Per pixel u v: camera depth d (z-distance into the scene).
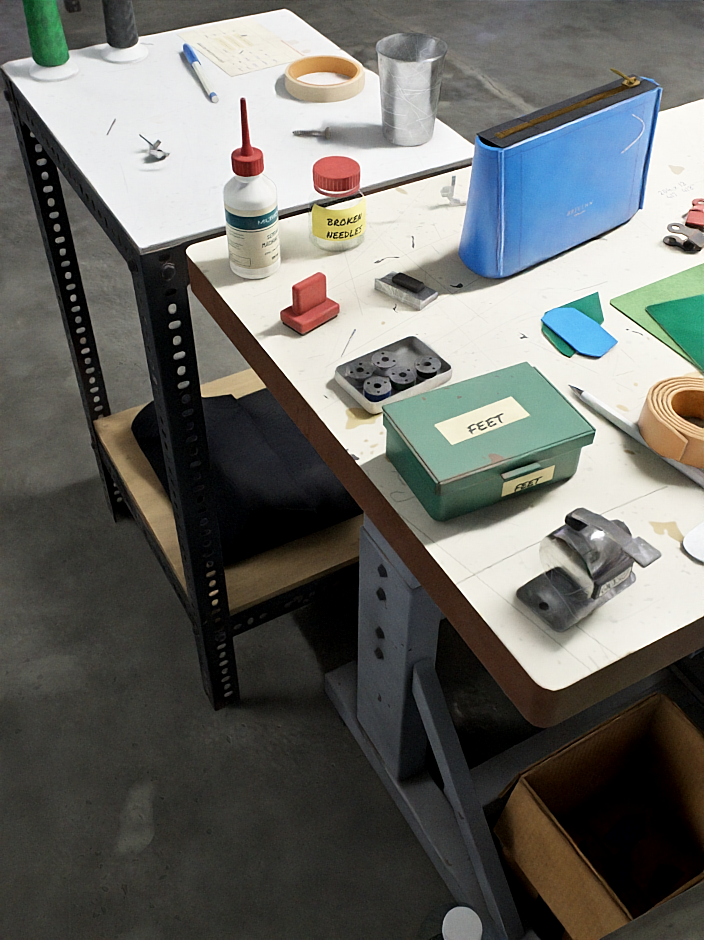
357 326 0.821
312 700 1.444
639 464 0.704
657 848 1.278
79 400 1.923
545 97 2.897
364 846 1.289
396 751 1.252
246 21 1.290
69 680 1.468
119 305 2.150
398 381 0.749
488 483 0.653
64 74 1.158
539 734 1.327
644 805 1.319
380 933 1.213
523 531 0.658
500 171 0.795
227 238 0.858
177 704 1.439
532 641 0.594
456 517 0.664
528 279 0.871
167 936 1.210
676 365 0.784
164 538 1.401
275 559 1.373
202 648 1.342
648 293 0.852
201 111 1.105
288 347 0.800
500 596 0.619
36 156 1.280
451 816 1.264
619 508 0.673
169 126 1.079
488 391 0.692
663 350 0.798
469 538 0.653
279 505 1.353
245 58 1.207
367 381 0.749
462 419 0.670
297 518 1.399
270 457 1.469
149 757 1.379
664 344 0.804
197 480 1.122
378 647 1.175
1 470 1.784
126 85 1.152
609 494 0.683
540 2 3.429
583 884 1.074
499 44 3.173
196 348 2.042
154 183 0.990
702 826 1.243
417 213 0.951
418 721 1.213
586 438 0.663
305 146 1.048
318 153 1.037
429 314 0.833
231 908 1.233
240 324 0.831
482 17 3.334
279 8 3.387
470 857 1.169
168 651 1.505
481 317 0.830
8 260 2.273
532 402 0.684
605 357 0.792
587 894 1.071
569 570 0.593
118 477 1.507
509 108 2.846
